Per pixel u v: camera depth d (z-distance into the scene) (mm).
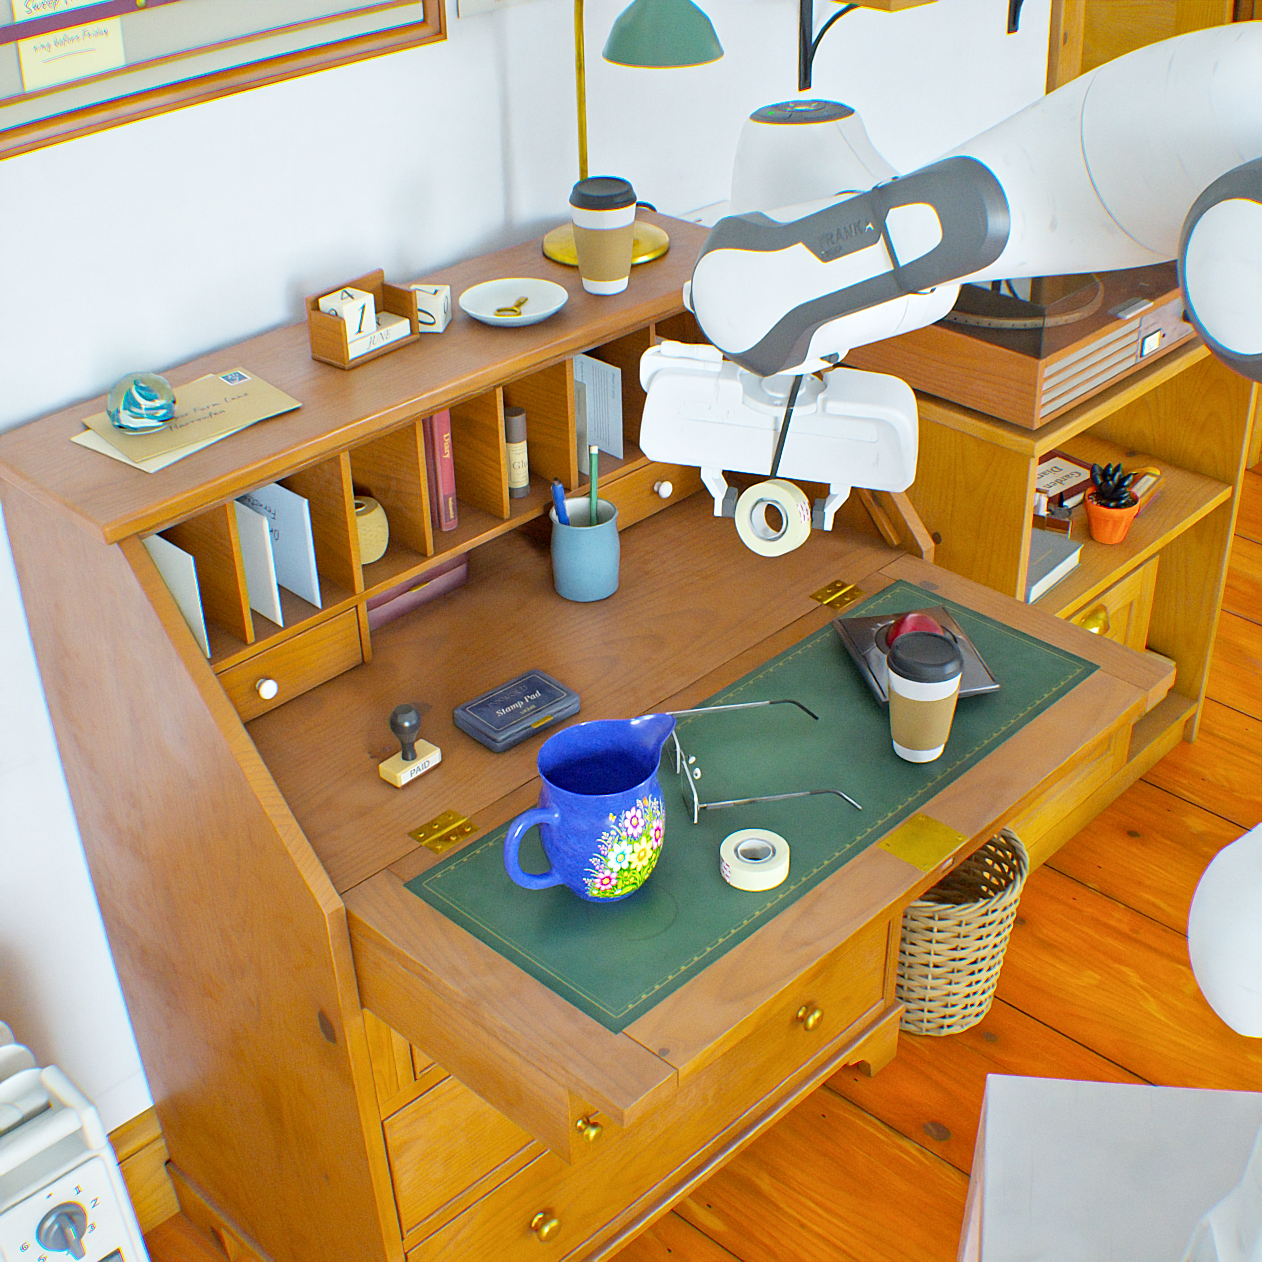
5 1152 1324
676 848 1421
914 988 2213
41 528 1453
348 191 1693
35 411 1526
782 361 1034
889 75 2254
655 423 1252
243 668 1554
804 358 1045
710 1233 1995
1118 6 3296
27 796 1675
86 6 1390
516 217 1871
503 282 1708
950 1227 1989
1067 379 2020
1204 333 738
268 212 1632
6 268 1450
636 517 1883
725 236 1026
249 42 1526
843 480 1246
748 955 1311
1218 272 710
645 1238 1991
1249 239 695
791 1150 2102
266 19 1529
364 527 1644
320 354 1582
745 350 1038
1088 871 2536
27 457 1436
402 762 1500
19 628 1599
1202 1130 1124
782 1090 2044
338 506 1582
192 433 1453
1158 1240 1048
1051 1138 1126
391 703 1607
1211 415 2524
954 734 1547
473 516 1748
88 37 1403
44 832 1706
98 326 1542
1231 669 2983
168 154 1526
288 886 1374
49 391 1530
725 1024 1249
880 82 2246
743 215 1032
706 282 1036
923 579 1778
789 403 1210
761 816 1454
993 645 1669
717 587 1772
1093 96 835
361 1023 1426
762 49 2055
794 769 1509
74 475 1404
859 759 1519
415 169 1743
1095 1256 1040
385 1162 1522
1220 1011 800
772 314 1008
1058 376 2005
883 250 929
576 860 1320
